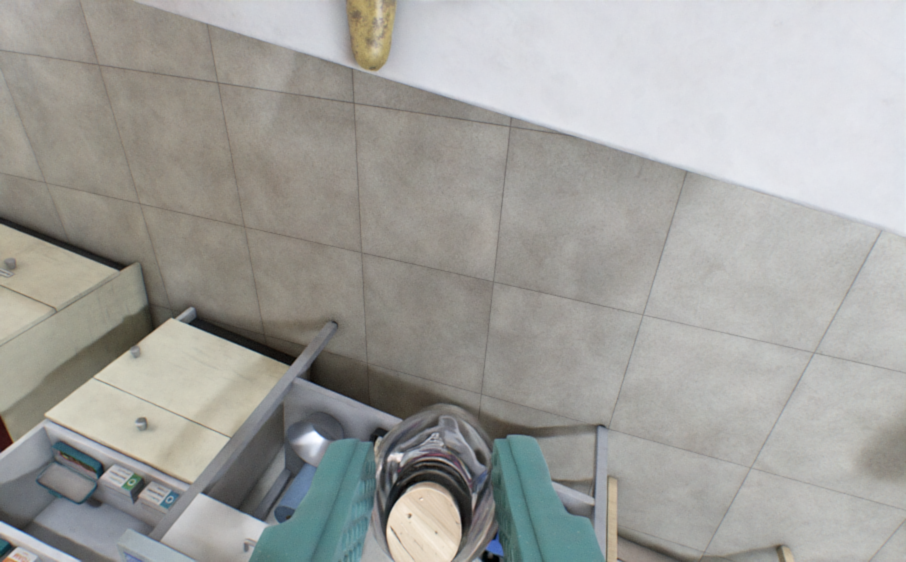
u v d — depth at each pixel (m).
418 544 0.094
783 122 0.395
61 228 1.923
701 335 1.341
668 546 1.778
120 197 1.745
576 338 1.465
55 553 1.167
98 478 1.419
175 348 1.713
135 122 1.563
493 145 1.258
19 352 1.519
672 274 1.282
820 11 0.356
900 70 0.358
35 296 1.616
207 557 1.031
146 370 1.614
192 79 1.426
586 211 1.269
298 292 1.712
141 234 1.805
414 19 0.440
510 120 1.215
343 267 1.598
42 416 1.667
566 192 1.261
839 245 1.132
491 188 1.316
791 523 1.562
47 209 1.893
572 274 1.368
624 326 1.398
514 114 0.455
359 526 0.097
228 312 1.871
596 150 1.189
